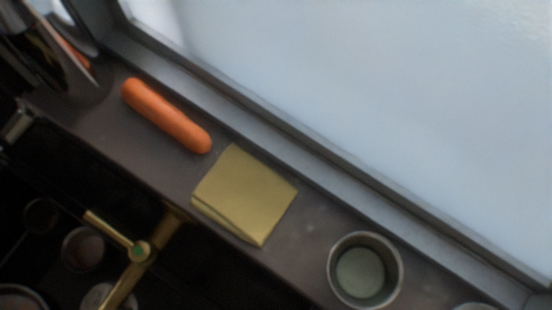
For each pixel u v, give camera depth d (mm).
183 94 582
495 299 517
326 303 534
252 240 542
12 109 953
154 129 590
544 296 488
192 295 857
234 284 861
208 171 575
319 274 542
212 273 866
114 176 916
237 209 558
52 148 931
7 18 423
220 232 555
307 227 557
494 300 522
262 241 542
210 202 560
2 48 525
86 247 1107
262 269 788
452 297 536
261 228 551
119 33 610
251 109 575
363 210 548
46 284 1085
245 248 550
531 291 519
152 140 586
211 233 797
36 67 494
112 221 892
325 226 557
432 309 532
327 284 539
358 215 557
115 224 890
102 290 1072
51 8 444
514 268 501
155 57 601
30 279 1088
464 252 535
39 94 603
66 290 1082
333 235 554
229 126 572
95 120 593
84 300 1075
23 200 1039
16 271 1093
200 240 882
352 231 556
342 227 557
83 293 1080
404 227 543
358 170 532
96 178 914
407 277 542
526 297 522
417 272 543
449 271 531
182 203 565
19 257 1102
